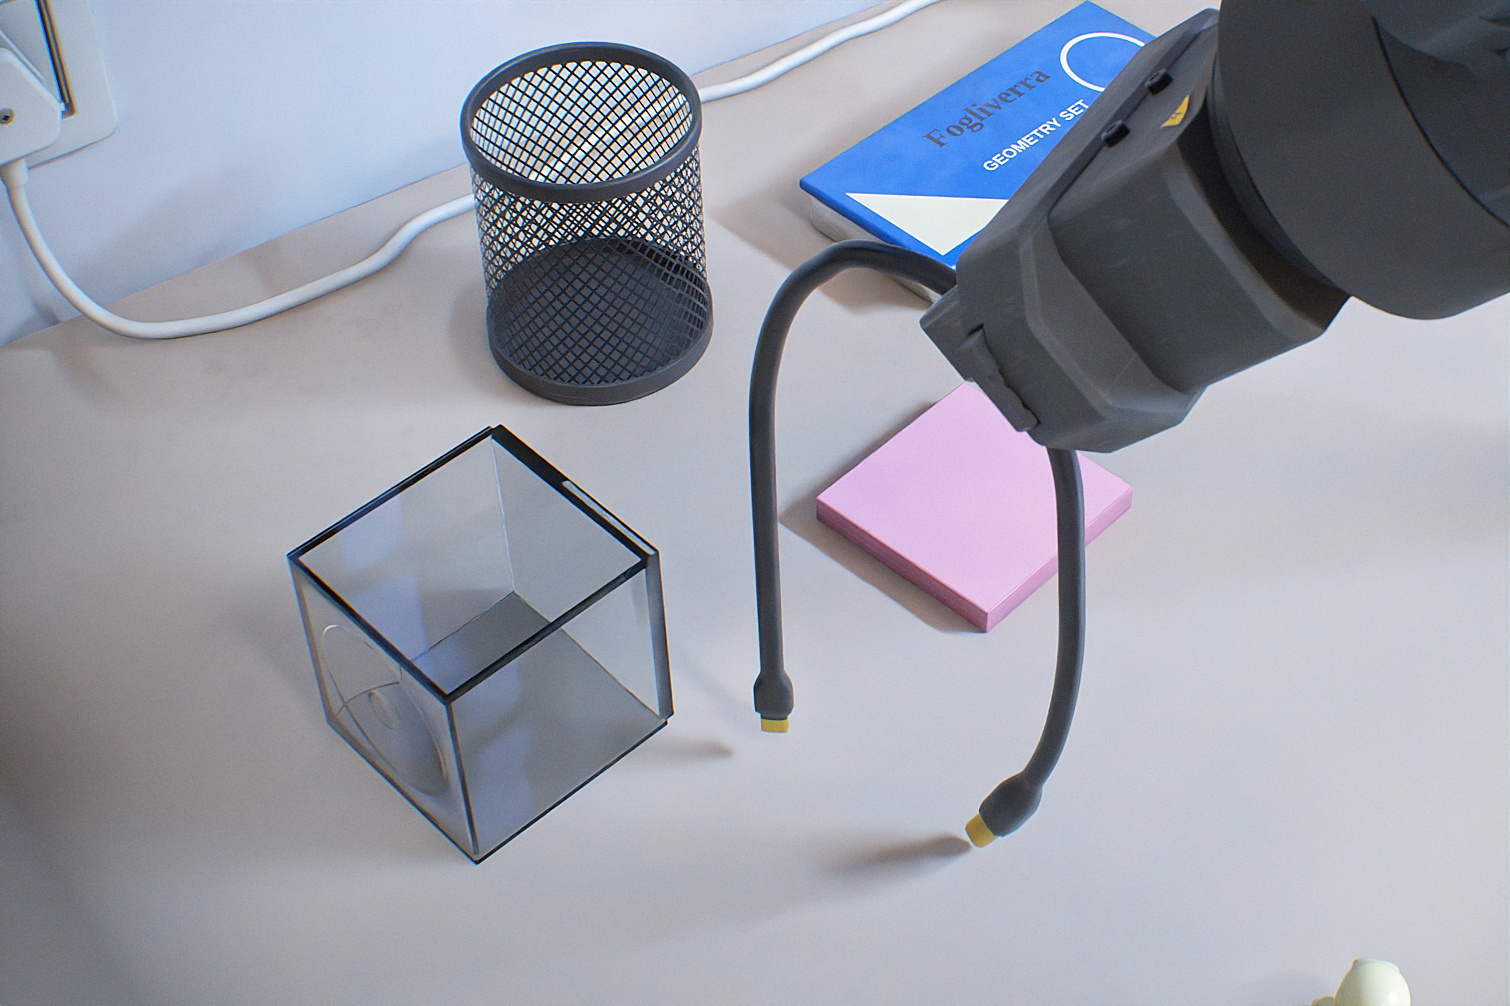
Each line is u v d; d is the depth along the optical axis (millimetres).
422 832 742
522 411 876
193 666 785
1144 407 523
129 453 853
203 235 936
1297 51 468
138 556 818
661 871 735
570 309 911
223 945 709
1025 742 776
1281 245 503
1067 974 714
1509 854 750
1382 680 799
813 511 845
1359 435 881
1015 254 518
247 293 916
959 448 855
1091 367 517
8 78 810
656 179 825
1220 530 845
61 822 738
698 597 815
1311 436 880
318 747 763
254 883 725
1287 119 472
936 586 814
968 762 769
